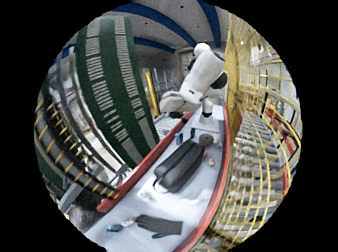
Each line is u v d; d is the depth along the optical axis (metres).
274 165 0.244
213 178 0.354
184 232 0.143
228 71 0.809
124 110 0.644
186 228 0.162
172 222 0.196
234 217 0.355
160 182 0.262
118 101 0.567
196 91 0.218
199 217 0.199
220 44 5.378
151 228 0.168
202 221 0.155
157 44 7.084
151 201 0.308
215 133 0.653
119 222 0.172
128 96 0.634
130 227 0.161
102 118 0.484
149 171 0.473
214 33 3.062
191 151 0.330
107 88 0.447
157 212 0.254
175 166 0.284
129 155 0.787
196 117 0.921
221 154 0.467
